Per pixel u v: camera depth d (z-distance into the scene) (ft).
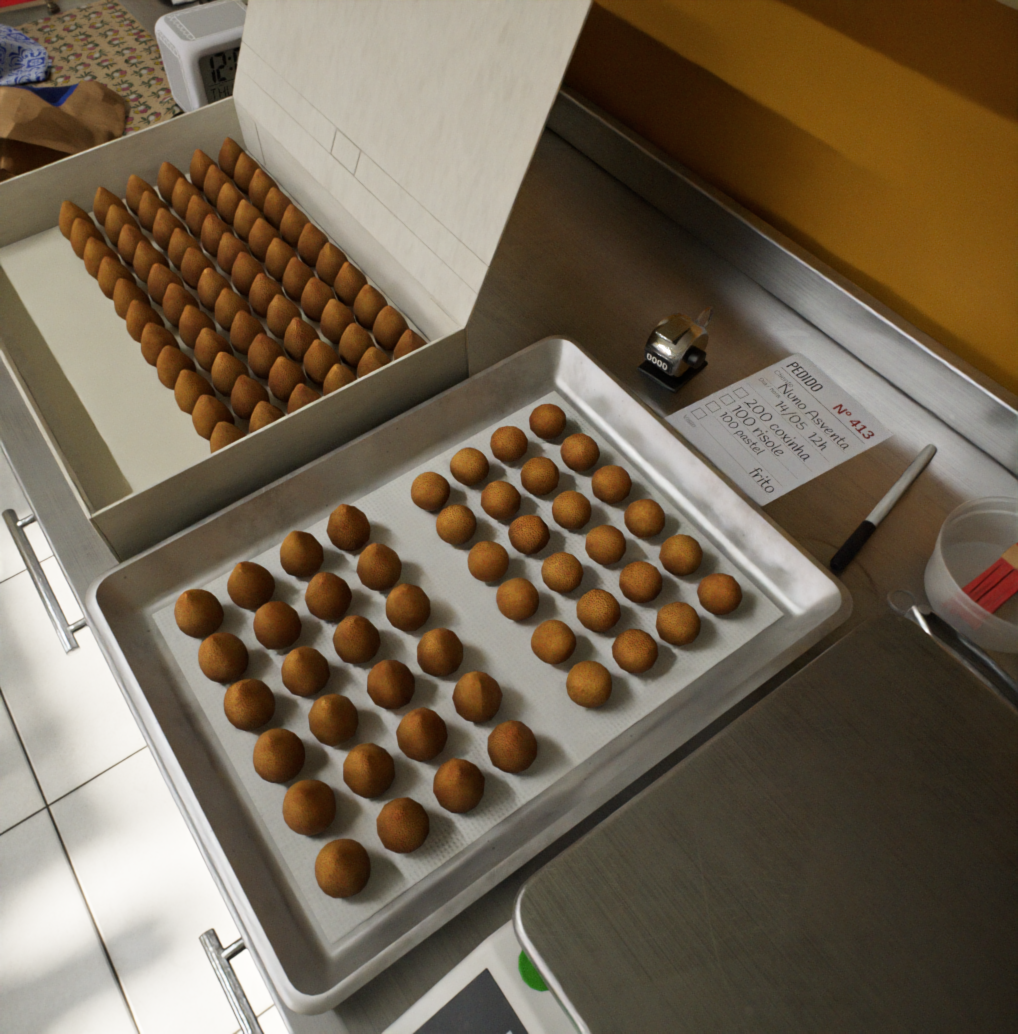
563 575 1.952
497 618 1.987
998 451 2.189
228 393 2.355
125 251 2.649
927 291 2.271
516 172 2.017
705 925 1.285
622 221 2.796
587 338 2.502
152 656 1.942
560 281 2.642
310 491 2.144
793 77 2.292
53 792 4.672
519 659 1.927
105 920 4.303
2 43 3.371
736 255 2.624
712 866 1.331
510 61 1.968
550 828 1.621
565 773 1.781
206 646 1.830
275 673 1.925
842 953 1.259
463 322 2.252
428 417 2.239
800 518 2.130
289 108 2.669
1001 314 2.130
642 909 1.300
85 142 2.999
